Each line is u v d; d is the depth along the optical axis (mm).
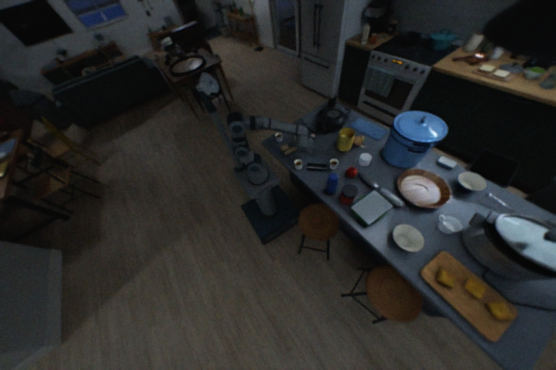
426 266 955
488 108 1840
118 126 3821
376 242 1069
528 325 801
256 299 1778
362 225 1134
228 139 1258
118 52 5700
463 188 1133
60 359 1719
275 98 3628
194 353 1614
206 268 2001
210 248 2119
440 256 972
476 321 816
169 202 2561
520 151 1832
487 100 1813
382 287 1166
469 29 2032
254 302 1766
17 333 1589
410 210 1146
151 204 2583
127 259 2178
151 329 1755
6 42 4481
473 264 949
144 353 1660
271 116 3328
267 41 4969
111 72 3477
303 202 2287
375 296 1144
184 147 3170
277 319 1669
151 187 2760
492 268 898
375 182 1240
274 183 1452
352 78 2862
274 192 2073
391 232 1089
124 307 1894
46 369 1691
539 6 430
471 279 876
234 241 2127
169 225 2358
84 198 2817
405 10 2367
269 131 3108
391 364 1419
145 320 1804
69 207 2756
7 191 2040
